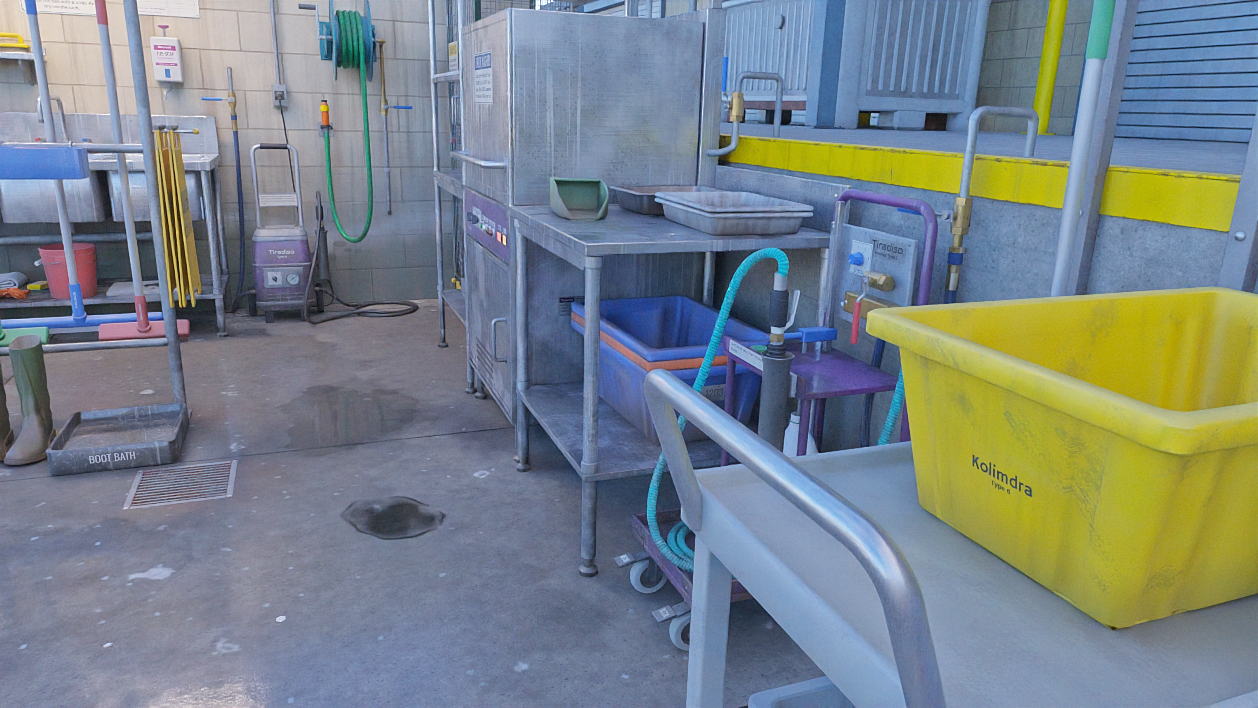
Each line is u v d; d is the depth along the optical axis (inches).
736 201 99.26
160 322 126.49
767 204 94.00
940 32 220.87
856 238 79.03
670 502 104.64
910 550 37.05
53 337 167.01
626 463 87.35
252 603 81.10
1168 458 27.78
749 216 83.88
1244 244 51.61
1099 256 62.44
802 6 229.25
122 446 108.51
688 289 116.07
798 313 101.37
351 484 106.91
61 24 168.22
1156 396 46.16
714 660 43.28
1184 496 29.31
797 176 99.36
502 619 79.78
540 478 110.29
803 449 72.15
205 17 176.62
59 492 102.41
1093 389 28.94
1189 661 29.95
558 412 101.37
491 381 122.76
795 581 32.51
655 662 74.23
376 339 172.50
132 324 125.15
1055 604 33.24
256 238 176.73
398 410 133.10
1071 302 43.47
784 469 26.43
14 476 106.29
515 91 101.15
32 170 108.31
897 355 84.81
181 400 126.33
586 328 80.44
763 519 39.47
